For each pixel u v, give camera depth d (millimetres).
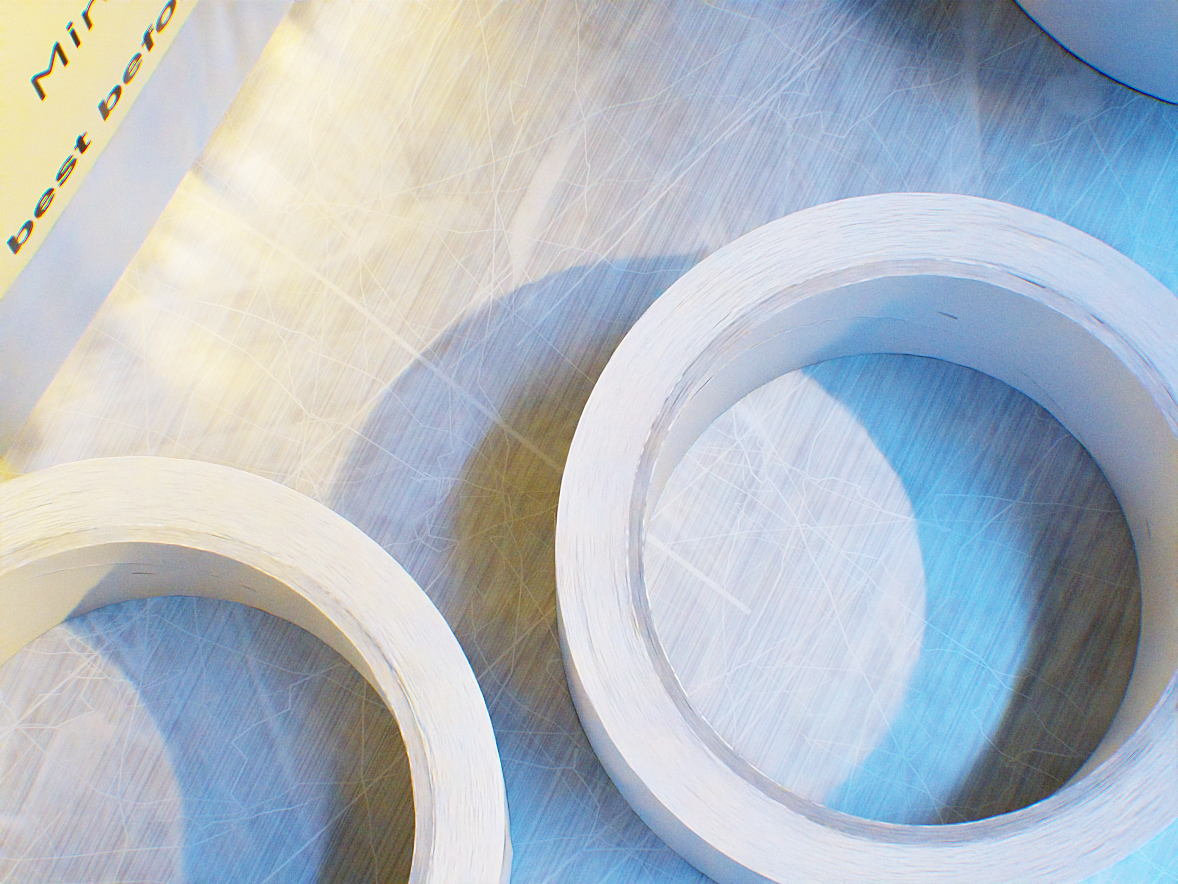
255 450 499
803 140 509
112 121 436
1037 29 512
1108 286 454
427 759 442
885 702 492
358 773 490
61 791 489
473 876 439
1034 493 498
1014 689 493
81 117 421
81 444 499
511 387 501
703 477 499
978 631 494
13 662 493
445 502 498
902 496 498
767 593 495
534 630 494
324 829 488
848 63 511
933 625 494
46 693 492
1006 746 491
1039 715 492
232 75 491
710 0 513
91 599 485
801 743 491
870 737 491
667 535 497
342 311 503
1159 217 507
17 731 491
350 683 492
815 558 496
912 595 495
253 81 510
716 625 494
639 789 455
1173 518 465
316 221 506
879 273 454
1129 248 506
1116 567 496
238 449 499
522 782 490
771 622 494
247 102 509
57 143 418
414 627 445
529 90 510
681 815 440
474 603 495
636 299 504
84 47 406
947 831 440
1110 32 494
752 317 453
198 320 503
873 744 491
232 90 496
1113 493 498
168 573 474
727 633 494
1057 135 509
